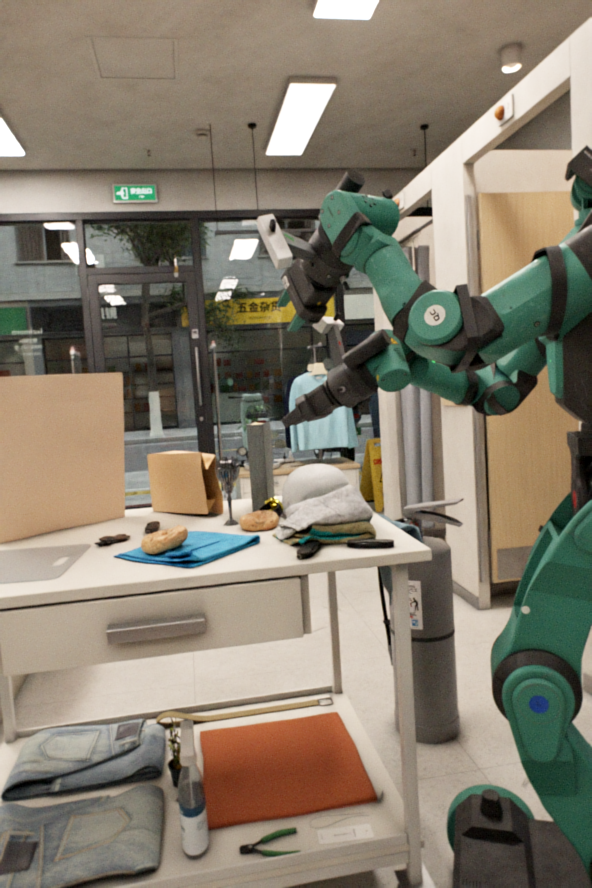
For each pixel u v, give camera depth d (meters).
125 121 4.376
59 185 5.230
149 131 4.568
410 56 3.729
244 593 1.107
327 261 1.052
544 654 1.055
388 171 5.699
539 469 3.010
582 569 1.011
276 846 1.252
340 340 1.301
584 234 0.816
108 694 2.434
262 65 3.726
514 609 1.137
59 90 3.877
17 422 1.420
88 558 1.254
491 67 3.925
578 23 3.483
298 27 3.352
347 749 1.529
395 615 1.209
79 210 5.271
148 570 1.143
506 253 2.906
